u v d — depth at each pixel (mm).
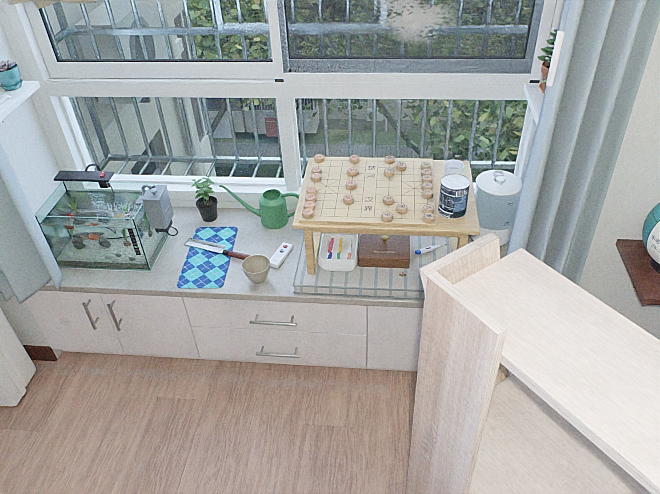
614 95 1223
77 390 2223
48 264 1870
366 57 1899
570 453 1126
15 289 1841
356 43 1873
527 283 919
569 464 1109
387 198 1824
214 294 1969
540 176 1387
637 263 1582
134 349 2241
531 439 1153
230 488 1891
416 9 1782
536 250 1581
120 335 2194
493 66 1874
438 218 1777
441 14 1786
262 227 2238
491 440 1155
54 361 2340
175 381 2237
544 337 831
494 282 923
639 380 767
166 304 2051
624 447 694
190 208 2358
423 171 1937
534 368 789
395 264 1945
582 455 1122
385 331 2021
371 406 2112
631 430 711
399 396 2141
